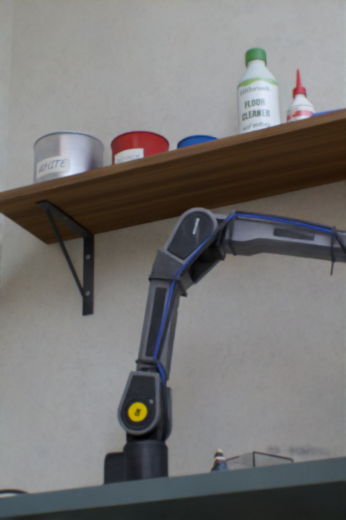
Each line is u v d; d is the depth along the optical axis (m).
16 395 2.045
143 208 1.991
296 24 2.057
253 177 1.888
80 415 1.972
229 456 1.824
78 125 2.200
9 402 2.047
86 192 1.930
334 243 1.641
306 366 1.819
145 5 2.231
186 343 1.930
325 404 1.783
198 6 2.171
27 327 2.087
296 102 1.821
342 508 1.452
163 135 2.102
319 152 1.811
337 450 1.749
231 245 1.684
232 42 2.107
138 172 1.865
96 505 1.425
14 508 1.476
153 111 2.132
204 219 1.684
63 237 2.100
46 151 2.025
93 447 1.939
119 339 1.991
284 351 1.845
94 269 2.066
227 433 1.839
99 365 1.990
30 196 1.941
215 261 1.735
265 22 2.089
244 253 1.703
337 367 1.796
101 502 1.423
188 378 1.905
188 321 1.943
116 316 2.010
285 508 1.446
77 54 2.264
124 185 1.908
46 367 2.038
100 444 1.935
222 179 1.893
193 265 1.741
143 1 2.237
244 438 1.823
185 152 1.820
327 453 1.754
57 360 2.033
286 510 1.459
